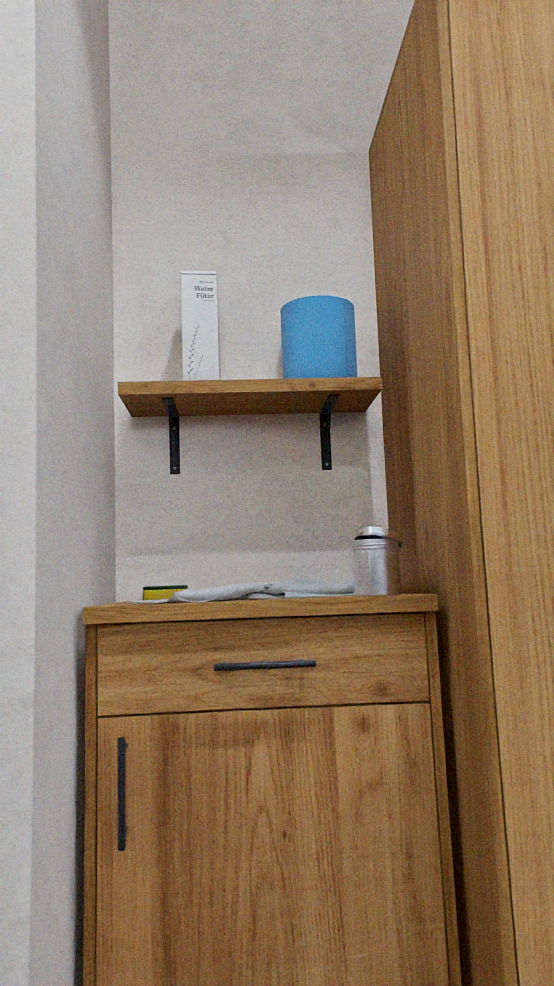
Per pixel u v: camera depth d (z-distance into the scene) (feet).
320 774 3.914
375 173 5.662
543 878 3.432
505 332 3.768
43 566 3.367
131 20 5.952
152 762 3.877
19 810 3.104
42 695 3.298
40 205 3.528
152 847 3.823
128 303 5.651
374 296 5.763
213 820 3.856
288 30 6.014
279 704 3.949
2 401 3.323
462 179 3.864
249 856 3.842
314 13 6.045
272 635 3.994
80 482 4.230
